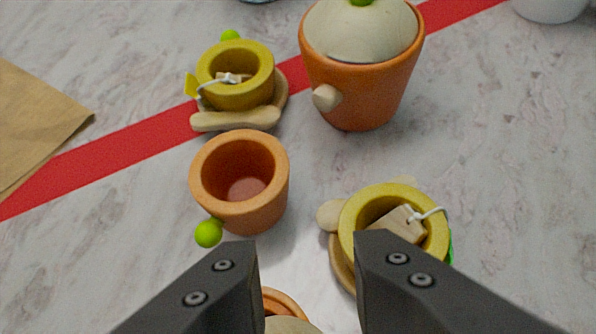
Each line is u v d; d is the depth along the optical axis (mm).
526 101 291
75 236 260
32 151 298
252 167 256
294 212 257
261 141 239
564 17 323
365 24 224
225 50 292
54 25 381
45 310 235
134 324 77
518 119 283
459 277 82
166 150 292
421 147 276
